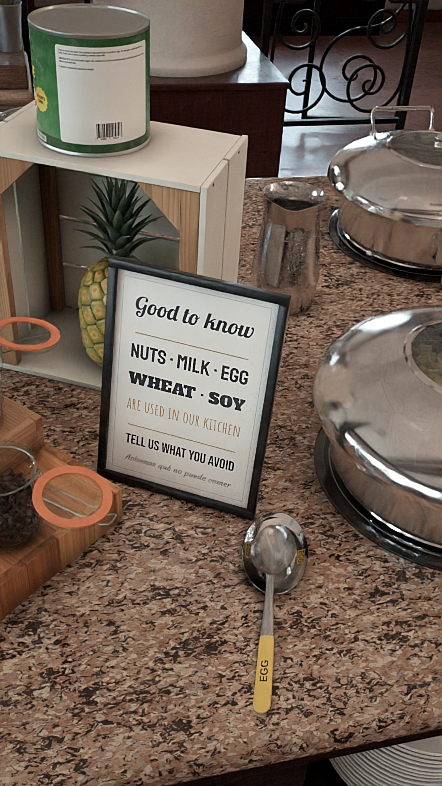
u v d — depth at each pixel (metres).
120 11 1.081
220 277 1.187
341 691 0.879
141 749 0.814
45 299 1.394
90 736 0.822
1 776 0.784
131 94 1.038
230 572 0.998
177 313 0.981
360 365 1.057
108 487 0.898
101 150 1.059
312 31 4.511
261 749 0.830
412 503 0.997
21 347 0.995
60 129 1.048
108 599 0.955
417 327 1.101
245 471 1.045
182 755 0.814
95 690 0.862
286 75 5.629
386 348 1.070
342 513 1.083
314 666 0.901
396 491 0.960
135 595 0.962
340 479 1.134
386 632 0.942
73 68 0.994
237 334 0.968
